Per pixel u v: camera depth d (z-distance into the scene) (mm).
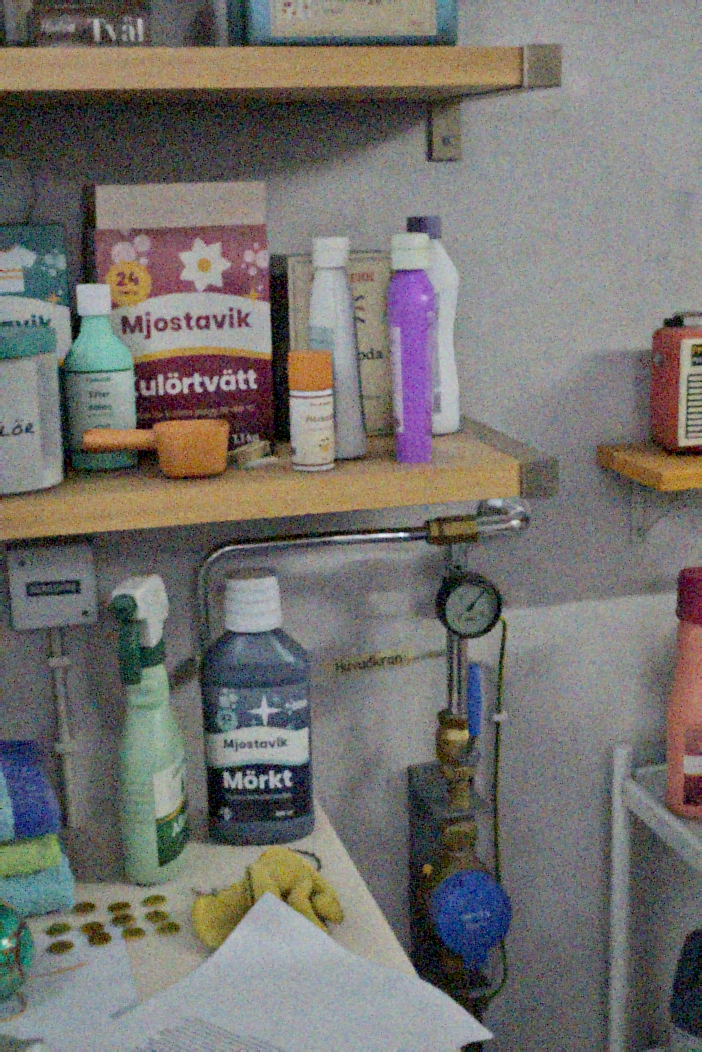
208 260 1257
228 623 1257
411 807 1526
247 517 1165
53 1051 992
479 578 1378
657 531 1542
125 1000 1052
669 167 1454
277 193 1360
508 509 1461
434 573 1486
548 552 1514
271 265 1340
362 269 1318
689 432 1412
